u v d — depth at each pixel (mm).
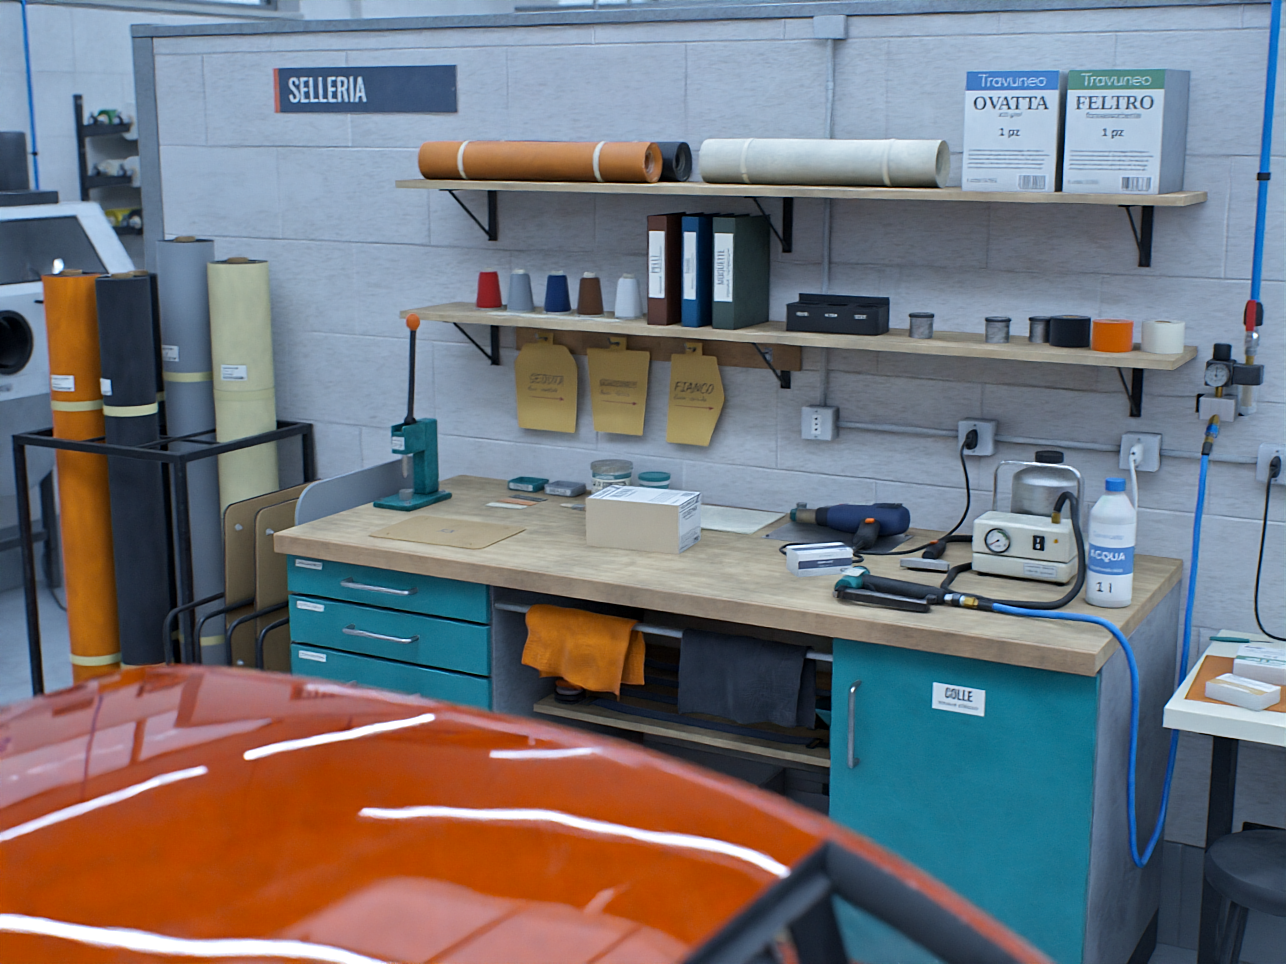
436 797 1286
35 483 6218
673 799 1338
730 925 1179
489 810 1271
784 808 1365
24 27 6478
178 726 1432
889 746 3289
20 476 4574
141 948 1034
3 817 1220
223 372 4554
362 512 4100
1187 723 3140
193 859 1155
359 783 1304
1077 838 3140
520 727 1457
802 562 3513
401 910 1109
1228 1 3409
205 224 4807
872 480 3982
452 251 4424
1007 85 3433
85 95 6850
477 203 4359
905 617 3237
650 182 3894
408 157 4434
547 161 3968
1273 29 3326
